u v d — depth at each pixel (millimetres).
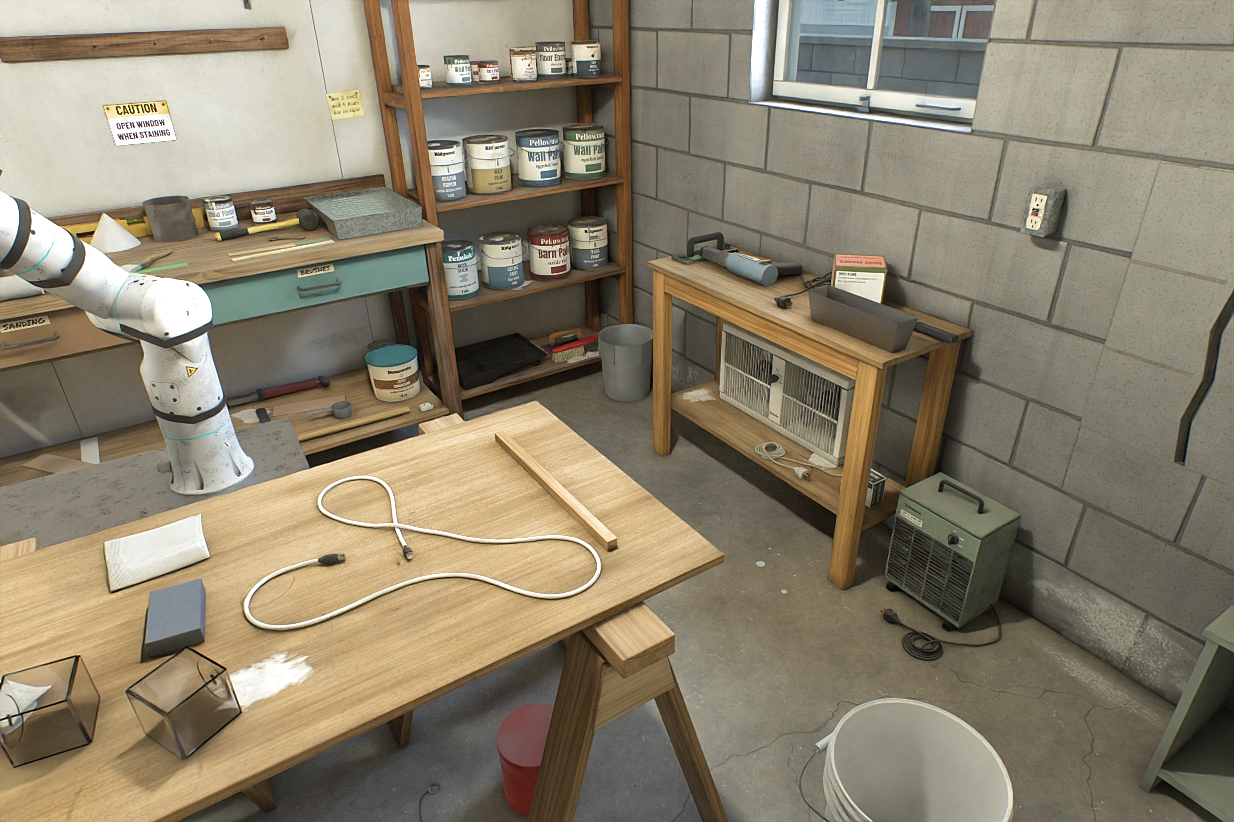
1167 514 1740
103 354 2682
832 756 1331
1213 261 1531
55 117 2362
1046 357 1878
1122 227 1655
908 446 2322
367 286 2522
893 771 1512
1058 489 1953
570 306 3670
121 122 2455
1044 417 1927
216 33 2484
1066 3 1626
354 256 2429
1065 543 1973
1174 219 1568
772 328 2176
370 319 3158
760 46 2425
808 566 2327
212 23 2484
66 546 1259
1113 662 1951
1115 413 1775
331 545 1246
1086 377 1809
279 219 2726
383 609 1113
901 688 1914
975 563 1953
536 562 1198
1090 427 1833
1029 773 1700
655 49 2811
